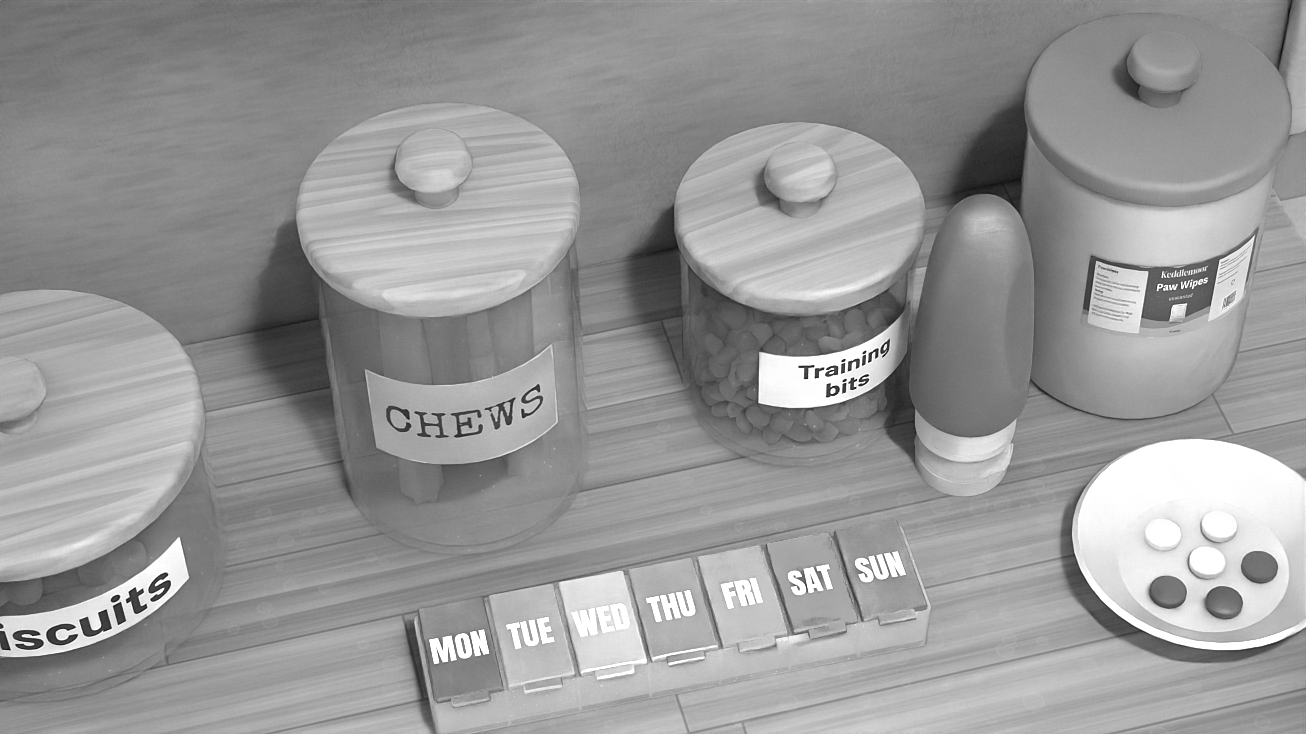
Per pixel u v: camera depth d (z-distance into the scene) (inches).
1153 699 38.72
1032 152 39.91
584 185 43.49
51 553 36.55
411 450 38.86
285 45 39.85
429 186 36.78
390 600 40.15
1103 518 40.24
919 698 38.81
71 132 40.01
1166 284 39.85
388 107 41.23
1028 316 39.05
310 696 39.03
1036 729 38.41
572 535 40.91
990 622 39.68
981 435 39.97
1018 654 39.29
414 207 37.42
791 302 38.77
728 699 38.86
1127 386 41.55
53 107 39.59
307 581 40.42
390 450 39.05
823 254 39.18
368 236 37.08
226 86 40.13
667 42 41.72
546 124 42.32
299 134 41.17
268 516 41.26
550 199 37.51
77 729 38.72
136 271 42.37
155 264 42.36
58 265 41.86
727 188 40.12
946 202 45.52
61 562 36.66
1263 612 39.44
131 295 42.71
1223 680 38.92
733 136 40.90
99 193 41.01
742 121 43.35
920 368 39.54
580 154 42.97
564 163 37.99
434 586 40.31
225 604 40.16
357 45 40.20
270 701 38.98
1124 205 38.82
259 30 39.52
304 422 42.52
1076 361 41.53
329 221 37.30
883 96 43.75
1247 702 38.66
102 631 38.11
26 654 38.02
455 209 37.38
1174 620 39.39
